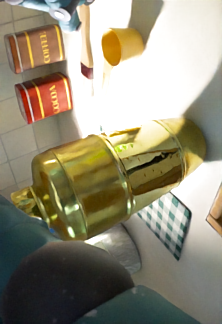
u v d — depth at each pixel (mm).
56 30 542
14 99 742
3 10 558
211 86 258
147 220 519
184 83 294
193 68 270
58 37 551
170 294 559
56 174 224
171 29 272
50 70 742
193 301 467
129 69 384
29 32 522
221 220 333
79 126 689
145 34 316
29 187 250
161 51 305
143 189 252
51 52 563
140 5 297
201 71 262
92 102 556
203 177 327
